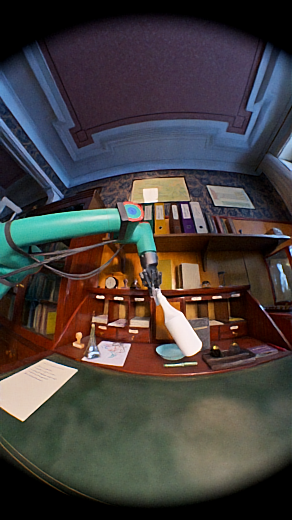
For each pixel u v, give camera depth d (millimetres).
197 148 1240
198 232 728
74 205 843
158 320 599
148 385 231
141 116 906
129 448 71
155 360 376
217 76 433
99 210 295
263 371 198
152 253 443
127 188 1417
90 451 57
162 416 133
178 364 322
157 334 571
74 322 502
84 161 1401
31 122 685
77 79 454
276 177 1010
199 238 746
